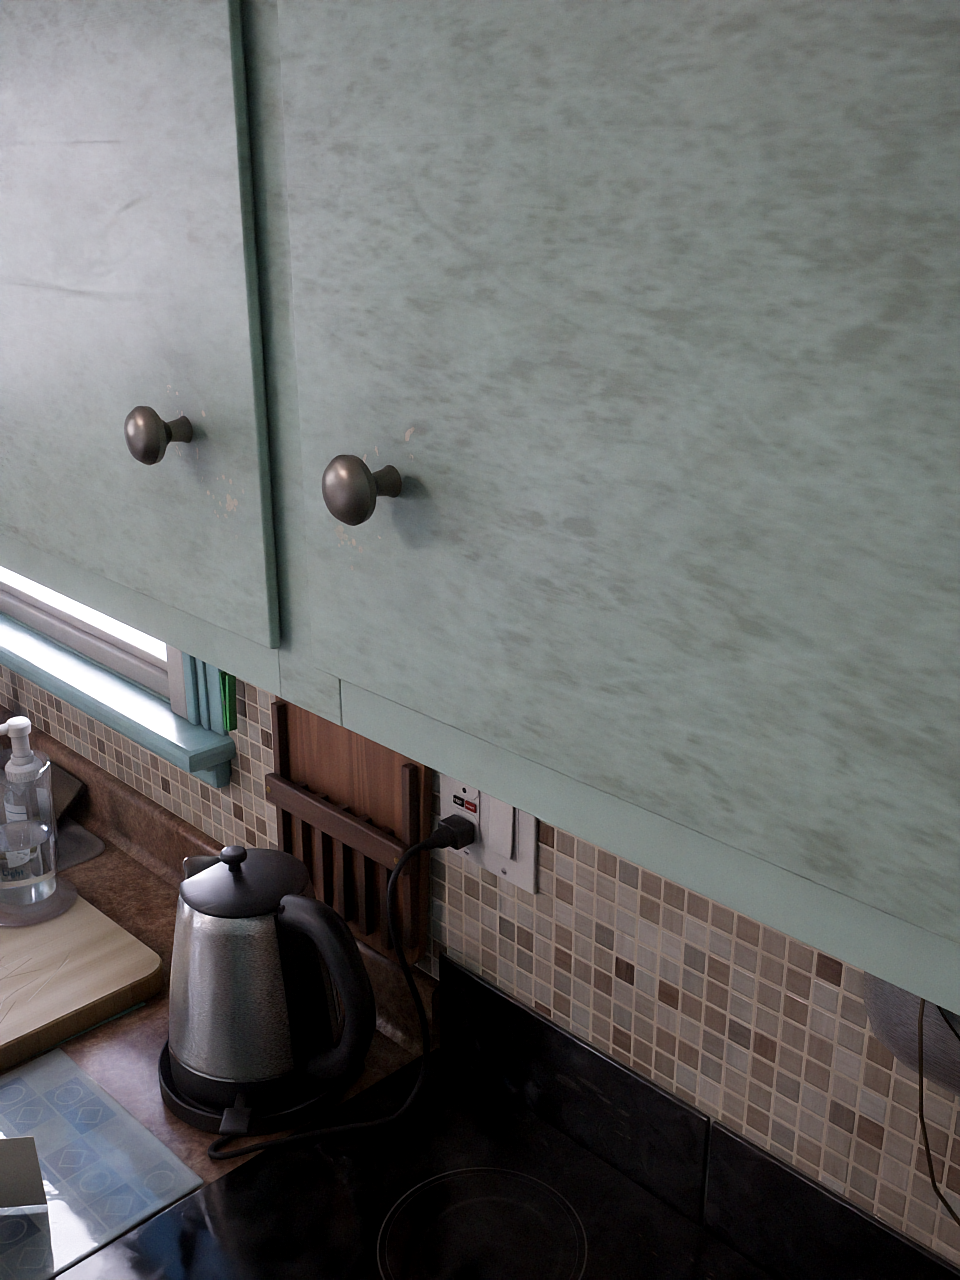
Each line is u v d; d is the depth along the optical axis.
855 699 0.429
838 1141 0.900
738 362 0.429
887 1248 0.884
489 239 0.497
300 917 1.074
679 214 0.432
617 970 1.023
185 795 1.489
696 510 0.457
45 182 0.734
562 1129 1.117
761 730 0.461
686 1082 0.998
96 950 1.337
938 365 0.380
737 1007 0.938
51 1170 1.079
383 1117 1.134
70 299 0.747
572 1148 1.097
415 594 0.585
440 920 1.182
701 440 0.448
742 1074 0.952
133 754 1.561
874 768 0.431
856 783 0.437
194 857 1.180
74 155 0.704
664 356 0.451
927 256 0.374
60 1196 1.051
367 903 1.216
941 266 0.372
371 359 0.566
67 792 1.643
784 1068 0.920
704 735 0.481
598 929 1.027
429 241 0.521
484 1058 1.175
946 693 0.404
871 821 0.437
